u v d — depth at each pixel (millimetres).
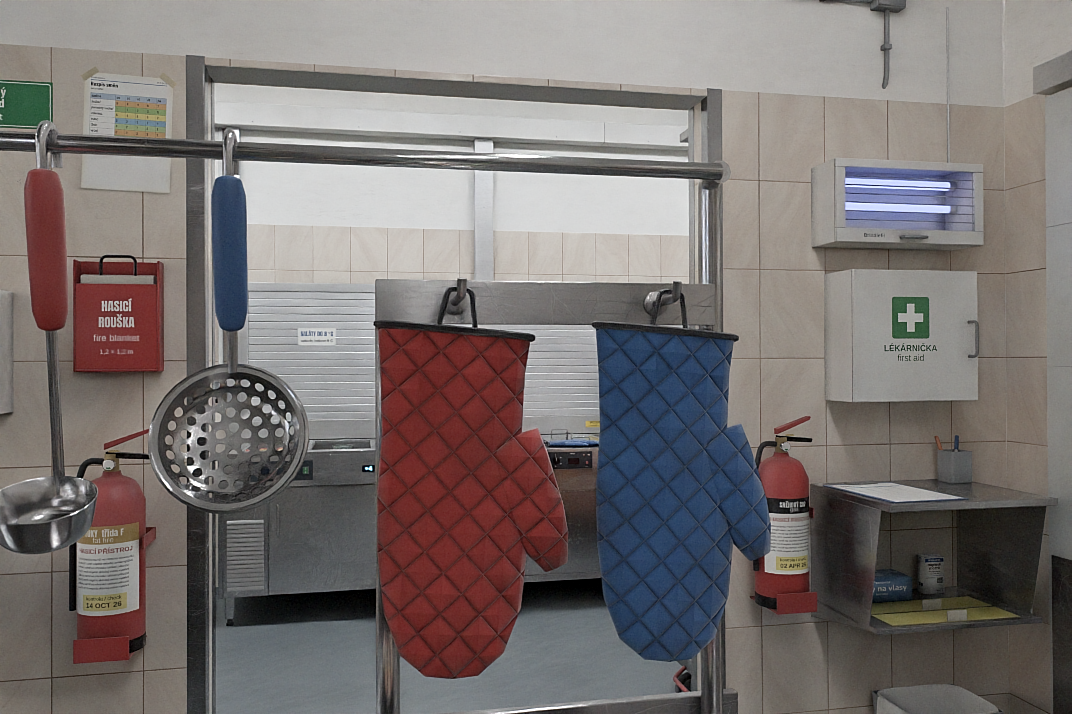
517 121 5139
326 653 3885
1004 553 2476
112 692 2184
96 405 2181
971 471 2569
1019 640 2666
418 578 706
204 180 2236
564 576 4577
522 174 5264
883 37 2642
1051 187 2455
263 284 4908
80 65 2180
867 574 2285
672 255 5451
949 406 2675
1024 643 2646
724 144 2530
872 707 2614
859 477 2611
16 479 2143
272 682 3538
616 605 743
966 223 2573
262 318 4910
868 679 2612
